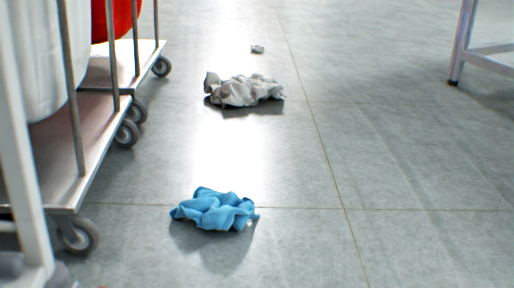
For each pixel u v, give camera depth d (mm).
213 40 2123
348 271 804
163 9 2719
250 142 1225
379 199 1010
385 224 929
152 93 1507
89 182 808
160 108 1401
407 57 2030
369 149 1219
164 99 1465
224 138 1240
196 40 2112
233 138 1242
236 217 877
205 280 771
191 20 2477
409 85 1693
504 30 2739
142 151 1157
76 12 838
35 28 702
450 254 852
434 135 1316
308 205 979
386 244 873
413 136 1303
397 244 874
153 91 1523
